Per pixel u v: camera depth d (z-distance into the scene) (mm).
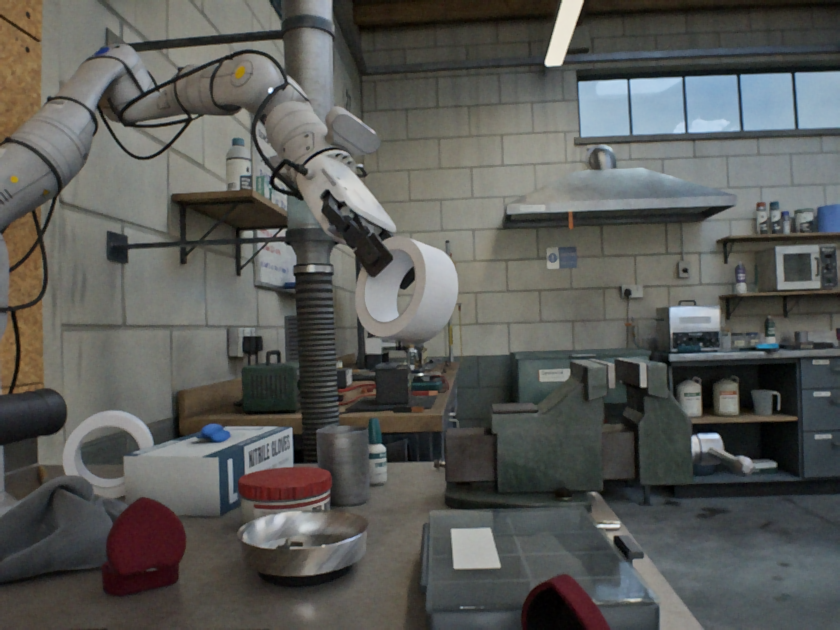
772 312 4519
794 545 3092
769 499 3916
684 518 3622
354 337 4180
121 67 970
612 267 4618
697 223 4573
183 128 956
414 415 1559
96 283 1286
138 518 505
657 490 4259
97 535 560
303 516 610
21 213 843
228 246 2024
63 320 1174
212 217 1884
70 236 1203
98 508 578
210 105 898
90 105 911
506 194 4688
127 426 829
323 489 663
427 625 393
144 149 1497
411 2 4491
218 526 692
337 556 517
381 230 777
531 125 4680
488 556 473
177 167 1674
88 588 522
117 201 1374
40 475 919
